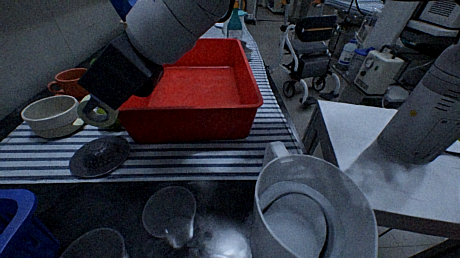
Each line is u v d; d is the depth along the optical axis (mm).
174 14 193
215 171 385
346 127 447
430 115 311
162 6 191
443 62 288
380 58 1051
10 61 508
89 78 219
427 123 318
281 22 5260
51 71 632
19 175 360
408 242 1070
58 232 289
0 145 415
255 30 4486
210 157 412
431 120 312
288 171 391
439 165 368
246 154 422
